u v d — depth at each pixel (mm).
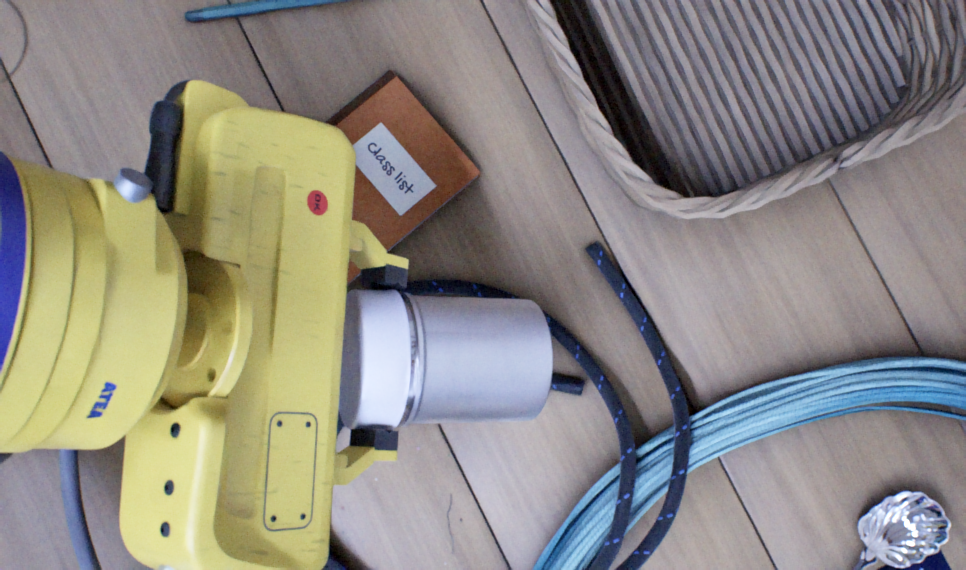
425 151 541
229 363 314
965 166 556
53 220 253
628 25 553
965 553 535
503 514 531
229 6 549
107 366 263
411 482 532
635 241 547
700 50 554
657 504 533
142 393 276
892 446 539
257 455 335
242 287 322
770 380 542
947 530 515
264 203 348
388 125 542
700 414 513
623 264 546
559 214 548
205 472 303
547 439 536
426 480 532
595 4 555
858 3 559
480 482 533
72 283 251
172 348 280
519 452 535
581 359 531
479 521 530
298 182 360
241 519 324
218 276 328
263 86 551
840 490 536
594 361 531
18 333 239
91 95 549
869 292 548
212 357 321
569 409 537
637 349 542
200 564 302
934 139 557
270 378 340
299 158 361
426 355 395
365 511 530
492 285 543
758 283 547
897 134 471
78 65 550
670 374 521
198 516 300
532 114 553
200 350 323
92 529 525
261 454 335
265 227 347
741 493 535
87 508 526
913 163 555
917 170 555
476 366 404
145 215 278
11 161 260
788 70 554
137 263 271
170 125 328
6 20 552
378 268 411
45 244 248
